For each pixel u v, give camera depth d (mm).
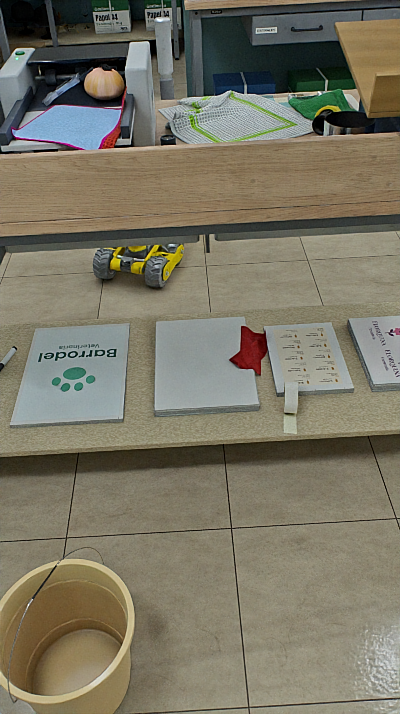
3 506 1752
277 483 1773
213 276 2633
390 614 1462
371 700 1319
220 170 1144
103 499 1756
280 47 3516
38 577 1303
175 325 2035
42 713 1207
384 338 1930
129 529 1675
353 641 1417
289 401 1682
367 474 1784
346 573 1548
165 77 2558
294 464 1824
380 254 2713
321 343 1942
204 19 3408
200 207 1191
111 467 1845
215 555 1603
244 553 1604
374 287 2518
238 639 1432
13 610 1278
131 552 1620
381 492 1734
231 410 1748
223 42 3487
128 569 1582
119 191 1163
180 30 5862
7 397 1839
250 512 1701
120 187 1158
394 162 1148
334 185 1173
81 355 1953
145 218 1201
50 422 1729
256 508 1710
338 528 1650
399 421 1696
